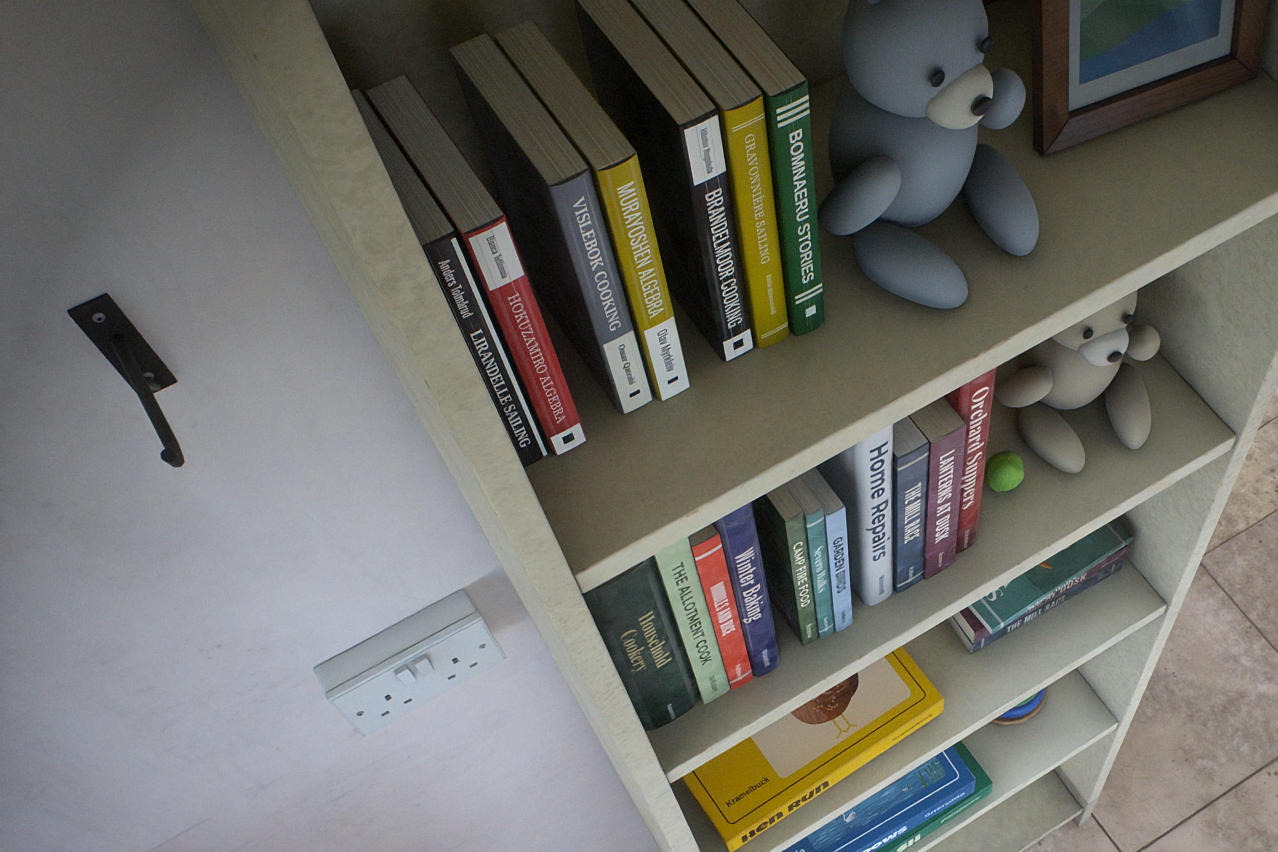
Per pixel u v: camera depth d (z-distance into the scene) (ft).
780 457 2.483
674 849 3.754
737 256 2.359
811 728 4.359
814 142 2.824
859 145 2.448
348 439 3.100
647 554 2.458
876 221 2.599
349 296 2.778
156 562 3.060
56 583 2.938
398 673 3.721
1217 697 7.376
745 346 2.569
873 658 3.510
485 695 4.366
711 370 2.570
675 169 2.181
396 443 3.201
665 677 3.176
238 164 2.404
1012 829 6.750
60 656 3.121
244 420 2.878
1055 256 2.686
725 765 4.306
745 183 2.202
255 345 2.739
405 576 3.628
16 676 3.091
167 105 2.247
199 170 2.371
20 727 3.232
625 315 2.311
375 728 3.909
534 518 2.149
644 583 2.780
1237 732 7.286
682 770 3.367
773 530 3.052
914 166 2.462
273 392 2.863
